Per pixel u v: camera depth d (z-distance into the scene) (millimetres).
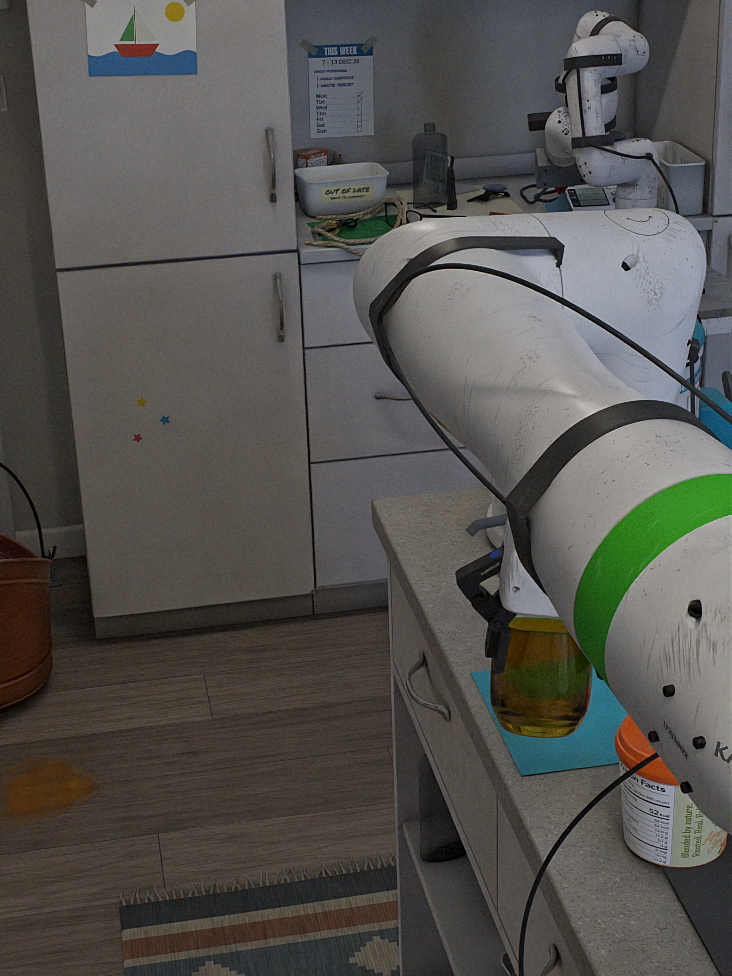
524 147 4072
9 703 3519
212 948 2834
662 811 1481
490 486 870
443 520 2213
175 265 3493
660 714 731
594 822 1580
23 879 3035
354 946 2827
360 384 3673
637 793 1491
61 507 4222
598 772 1657
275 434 3681
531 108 4037
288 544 3791
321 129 3962
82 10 3263
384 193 3786
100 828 3173
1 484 4154
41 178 3896
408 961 2557
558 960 1579
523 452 875
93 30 3280
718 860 1515
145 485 3672
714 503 767
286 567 3813
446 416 975
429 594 2020
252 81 3376
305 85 3917
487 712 1768
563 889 1489
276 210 3487
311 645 3799
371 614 3927
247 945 2838
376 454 3745
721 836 1509
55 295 4009
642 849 1515
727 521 755
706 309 3150
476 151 4053
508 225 1062
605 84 3263
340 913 2909
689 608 727
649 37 3940
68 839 3144
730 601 717
